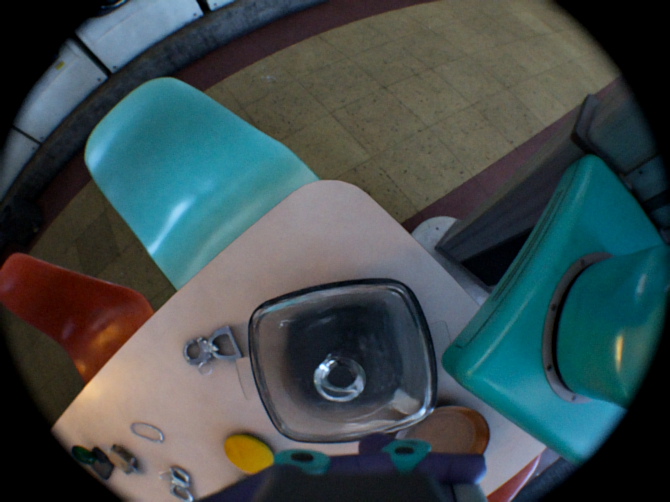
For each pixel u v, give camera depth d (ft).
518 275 0.755
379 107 4.247
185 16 3.996
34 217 4.235
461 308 1.279
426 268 1.331
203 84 4.698
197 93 1.706
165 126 1.784
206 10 4.312
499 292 0.798
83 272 4.144
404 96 4.264
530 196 1.271
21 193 4.126
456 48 4.459
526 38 4.495
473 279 2.834
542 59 4.334
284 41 4.771
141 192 1.994
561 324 0.596
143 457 1.209
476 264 2.548
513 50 4.408
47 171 4.410
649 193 0.617
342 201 1.426
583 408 0.564
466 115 4.120
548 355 0.618
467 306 1.278
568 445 0.542
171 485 1.137
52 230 4.437
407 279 1.328
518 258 0.846
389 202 3.925
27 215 4.003
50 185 4.720
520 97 4.141
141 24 3.530
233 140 2.214
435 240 2.970
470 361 0.665
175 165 2.101
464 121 4.099
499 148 3.966
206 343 1.301
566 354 0.547
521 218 1.480
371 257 1.361
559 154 0.909
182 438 1.235
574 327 0.535
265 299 1.361
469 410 1.117
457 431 1.138
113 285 2.117
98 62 3.882
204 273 1.410
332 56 4.567
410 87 4.297
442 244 2.825
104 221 4.294
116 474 1.173
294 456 0.209
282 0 4.502
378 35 4.633
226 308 1.367
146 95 1.518
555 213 0.778
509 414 0.622
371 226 1.390
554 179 1.041
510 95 4.160
